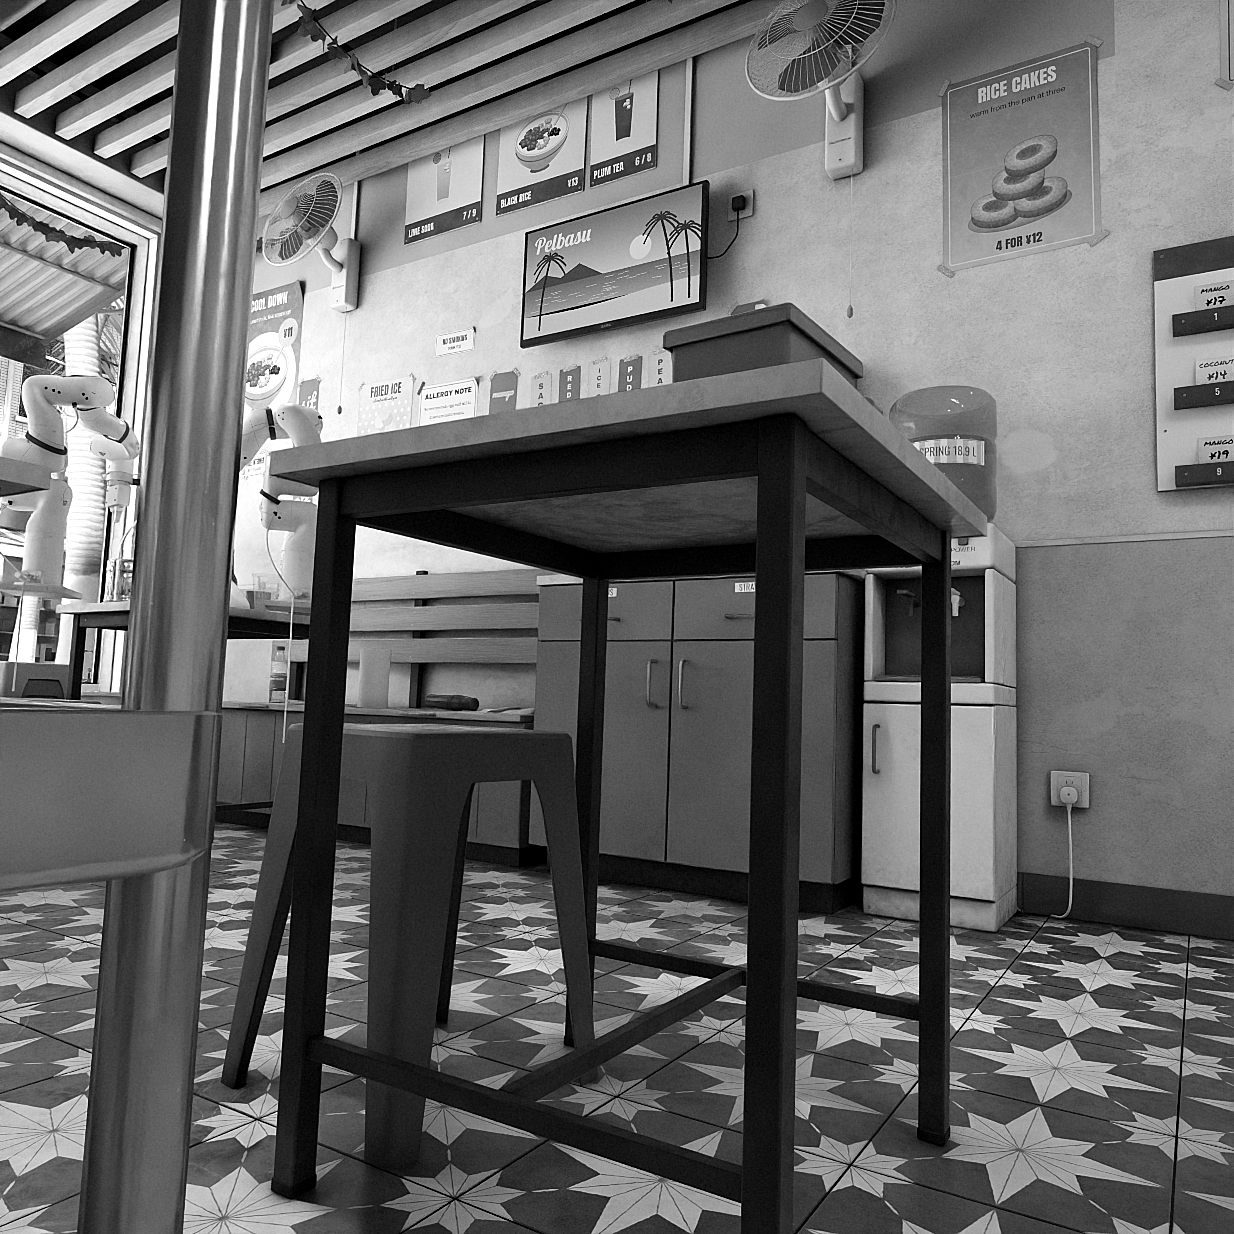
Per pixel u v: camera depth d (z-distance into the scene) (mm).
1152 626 2304
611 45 3053
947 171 2683
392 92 3161
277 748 3350
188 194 259
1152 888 2246
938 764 1116
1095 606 2374
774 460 719
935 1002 1092
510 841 2774
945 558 1136
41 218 4509
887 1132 1104
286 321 4178
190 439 254
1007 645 2339
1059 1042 1434
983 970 1829
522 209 3514
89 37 3655
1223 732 2206
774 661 703
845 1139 1082
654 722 2518
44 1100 1110
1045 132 2551
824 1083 1243
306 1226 866
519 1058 1293
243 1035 1166
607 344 3249
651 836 2489
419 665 3519
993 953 1964
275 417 2872
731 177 3055
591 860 1365
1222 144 2328
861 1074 1279
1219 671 2222
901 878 2247
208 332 257
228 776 3476
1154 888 2244
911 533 1019
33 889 216
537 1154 1020
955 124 2684
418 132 3670
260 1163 979
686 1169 708
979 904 2170
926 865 1112
